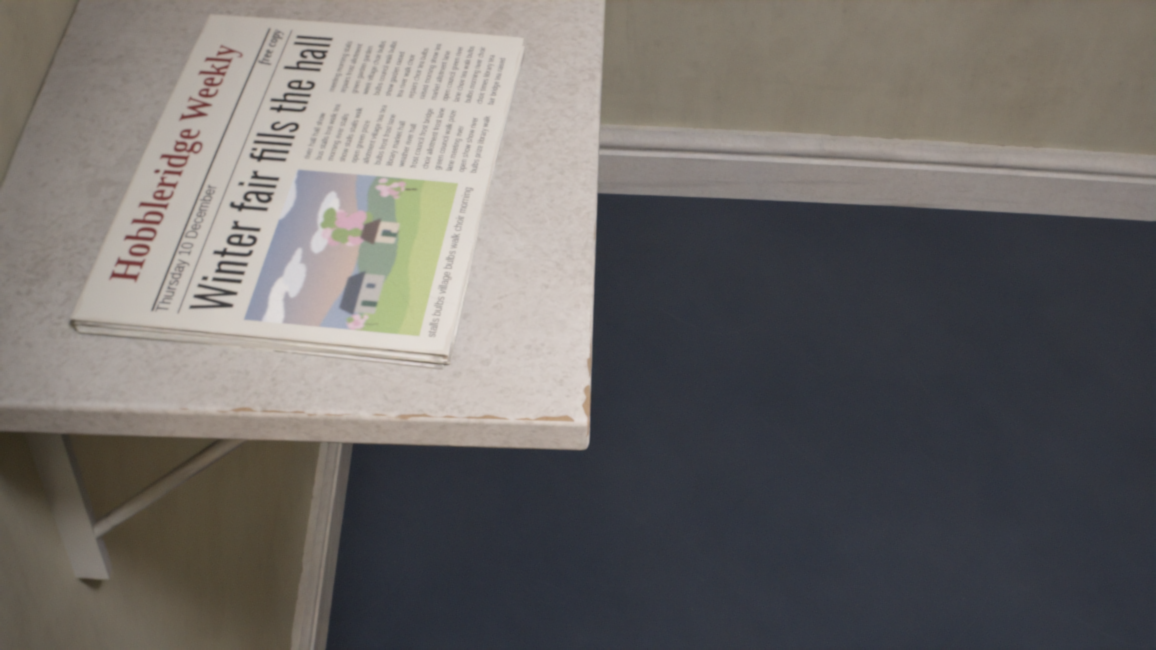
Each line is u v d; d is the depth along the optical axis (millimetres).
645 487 1718
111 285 620
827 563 1680
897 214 2041
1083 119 1979
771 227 1999
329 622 1565
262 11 757
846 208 2037
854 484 1752
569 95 737
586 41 765
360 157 683
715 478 1736
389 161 683
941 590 1674
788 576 1664
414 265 644
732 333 1876
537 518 1676
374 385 613
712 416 1792
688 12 1832
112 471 861
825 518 1718
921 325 1918
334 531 1594
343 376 614
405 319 625
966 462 1789
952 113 1963
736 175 1999
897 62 1902
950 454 1794
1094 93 1950
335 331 617
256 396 603
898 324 1915
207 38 726
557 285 657
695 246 1963
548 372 627
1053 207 2066
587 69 751
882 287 1952
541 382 623
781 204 2029
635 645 1590
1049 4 1849
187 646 1042
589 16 778
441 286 638
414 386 615
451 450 1721
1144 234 2071
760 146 1969
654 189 2008
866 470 1766
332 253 644
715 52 1876
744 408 1804
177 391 600
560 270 663
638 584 1637
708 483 1731
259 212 655
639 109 1932
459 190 676
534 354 632
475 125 704
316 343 614
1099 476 1797
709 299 1907
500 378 622
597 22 775
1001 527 1736
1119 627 1667
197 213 651
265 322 616
